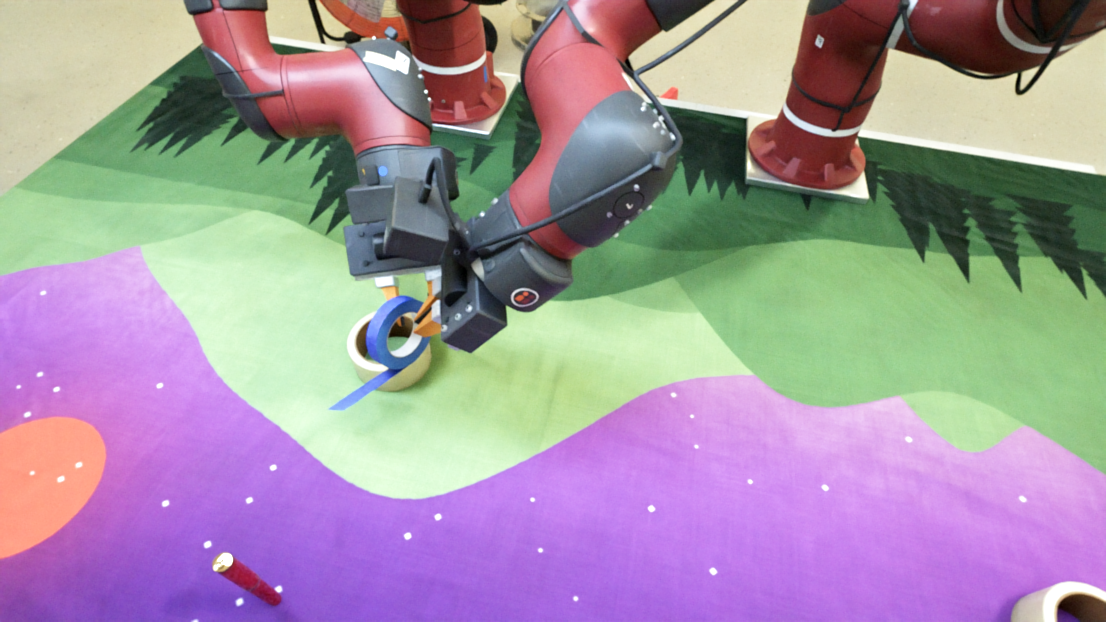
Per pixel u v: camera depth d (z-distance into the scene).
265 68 0.583
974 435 0.719
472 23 0.988
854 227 0.958
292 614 0.561
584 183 0.426
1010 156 1.113
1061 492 0.676
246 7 0.563
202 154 1.006
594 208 0.435
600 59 0.461
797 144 0.984
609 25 0.479
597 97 0.435
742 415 0.723
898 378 0.769
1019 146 2.394
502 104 1.109
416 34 0.985
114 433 0.672
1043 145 2.407
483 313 0.491
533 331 0.792
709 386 0.748
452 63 1.012
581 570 0.598
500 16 2.942
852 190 0.996
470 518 0.627
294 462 0.659
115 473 0.642
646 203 0.449
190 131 1.046
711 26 0.485
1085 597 0.564
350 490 0.641
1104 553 0.633
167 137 1.032
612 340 0.788
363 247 0.617
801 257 0.907
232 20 0.559
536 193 0.450
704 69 2.688
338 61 0.595
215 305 0.797
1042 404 0.752
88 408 0.690
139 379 0.718
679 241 0.918
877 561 0.617
